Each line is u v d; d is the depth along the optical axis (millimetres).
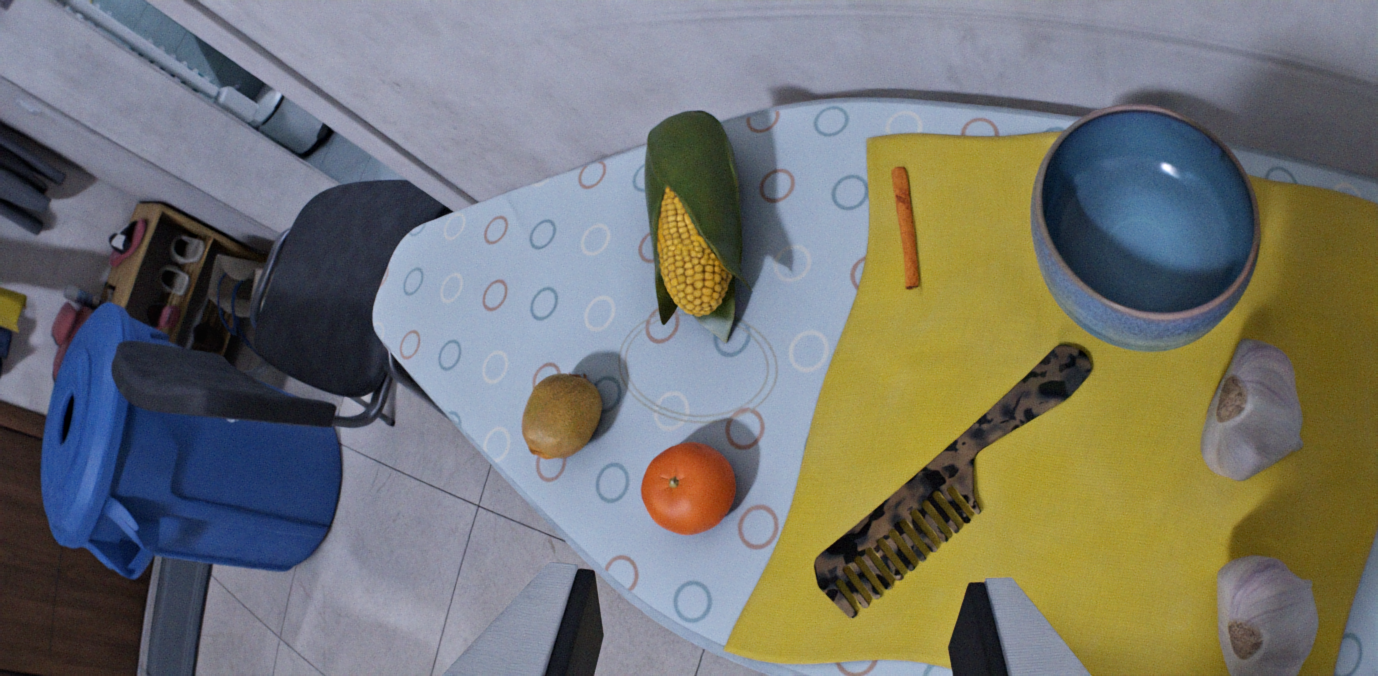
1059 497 349
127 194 1890
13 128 1400
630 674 1318
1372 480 269
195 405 859
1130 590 319
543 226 549
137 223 1796
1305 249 318
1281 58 308
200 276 2222
